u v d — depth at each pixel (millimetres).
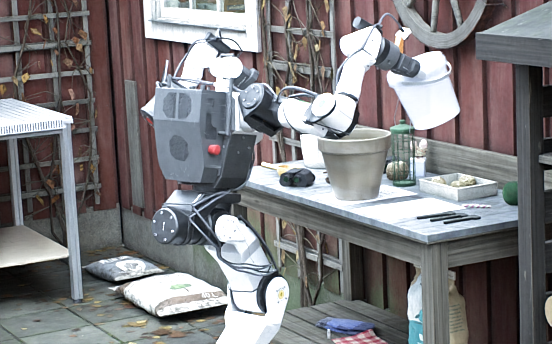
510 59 3886
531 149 4034
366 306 5668
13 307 6897
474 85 4978
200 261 7220
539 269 4106
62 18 7773
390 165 5115
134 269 7269
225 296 6642
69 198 6828
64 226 7878
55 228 7922
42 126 6676
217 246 4558
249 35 6378
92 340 6293
